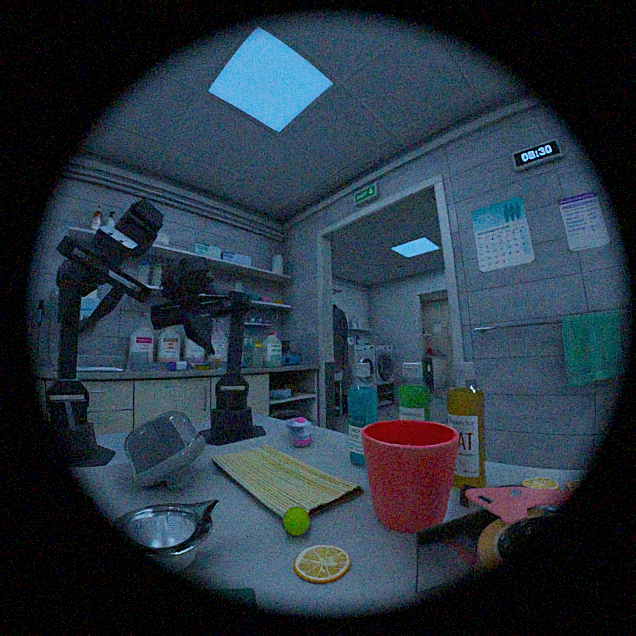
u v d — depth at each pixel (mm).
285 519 245
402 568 191
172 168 2069
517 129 1399
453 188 1679
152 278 2014
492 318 1457
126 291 385
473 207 1580
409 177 1923
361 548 223
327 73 1352
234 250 2579
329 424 2300
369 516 276
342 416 4217
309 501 294
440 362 7196
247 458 441
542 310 1282
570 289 1195
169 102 1443
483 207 1536
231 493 330
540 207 1313
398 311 5467
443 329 7636
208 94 1424
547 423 1205
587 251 1144
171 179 2193
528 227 1353
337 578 183
